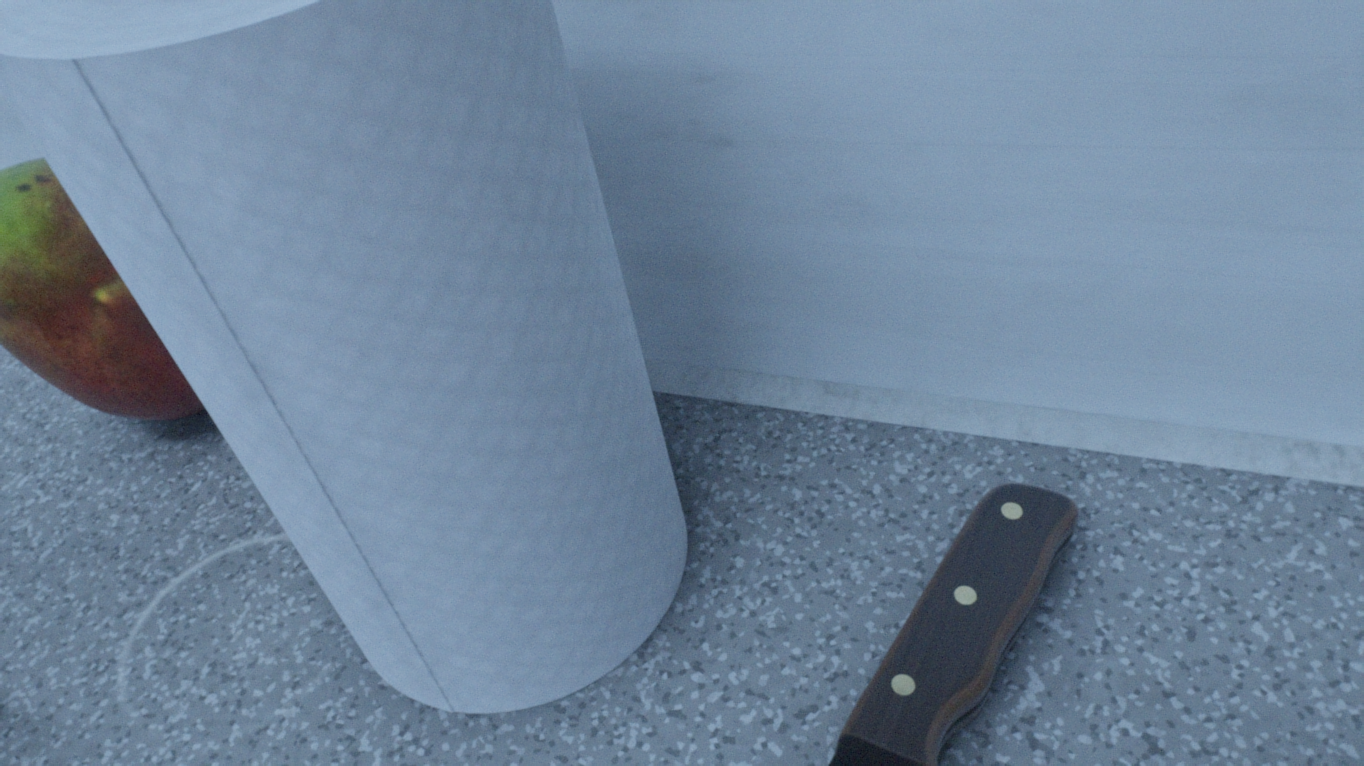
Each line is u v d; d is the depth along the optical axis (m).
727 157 0.371
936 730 0.297
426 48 0.217
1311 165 0.302
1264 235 0.321
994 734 0.316
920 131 0.338
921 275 0.376
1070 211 0.338
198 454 0.473
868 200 0.362
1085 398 0.387
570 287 0.275
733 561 0.379
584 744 0.337
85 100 0.208
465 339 0.256
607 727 0.340
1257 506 0.356
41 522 0.459
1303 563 0.338
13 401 0.527
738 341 0.430
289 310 0.239
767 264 0.397
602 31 0.355
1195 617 0.331
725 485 0.405
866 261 0.380
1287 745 0.298
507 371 0.268
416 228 0.234
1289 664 0.315
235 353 0.251
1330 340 0.336
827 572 0.368
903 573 0.362
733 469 0.410
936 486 0.387
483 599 0.312
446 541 0.293
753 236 0.391
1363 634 0.318
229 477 0.459
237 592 0.410
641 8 0.344
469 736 0.347
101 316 0.411
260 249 0.228
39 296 0.398
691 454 0.420
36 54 0.206
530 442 0.284
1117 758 0.304
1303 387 0.351
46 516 0.461
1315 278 0.324
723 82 0.351
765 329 0.420
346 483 0.278
